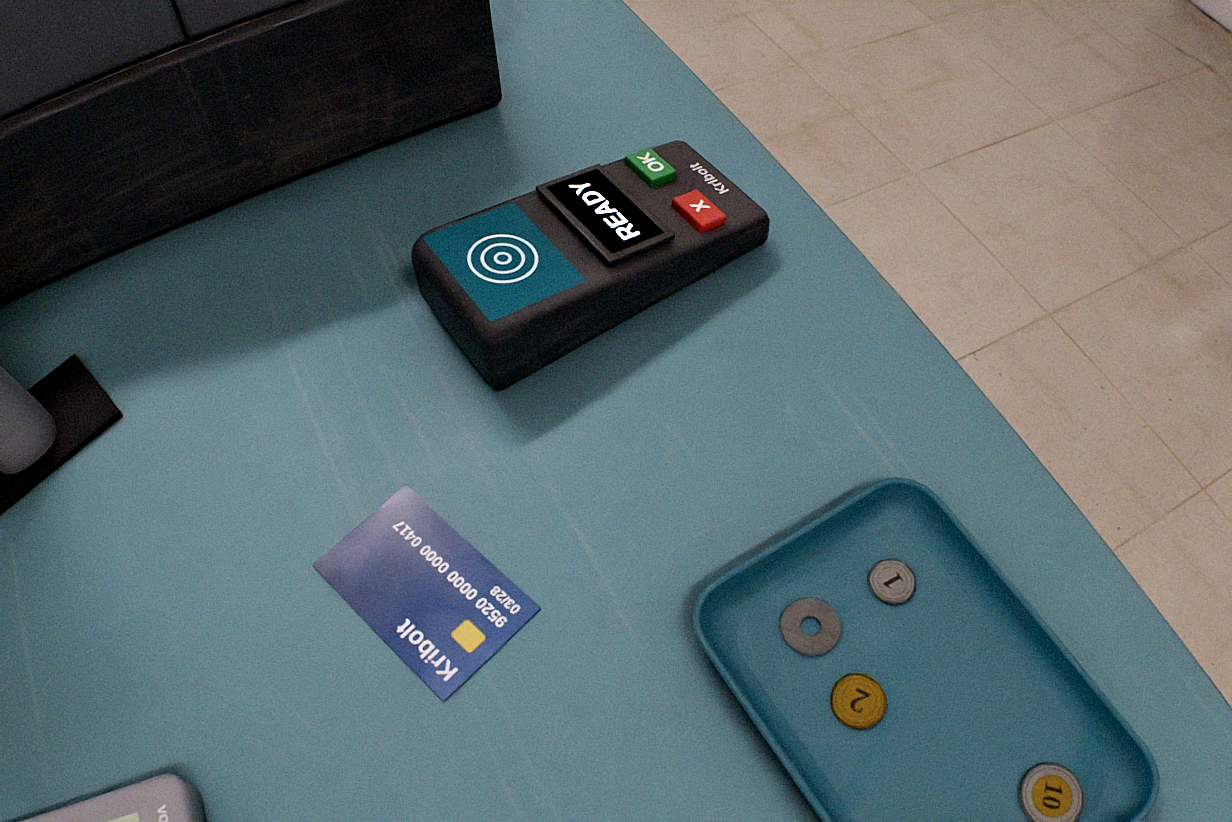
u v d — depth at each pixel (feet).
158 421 1.473
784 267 1.612
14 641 1.260
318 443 1.440
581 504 1.369
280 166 1.713
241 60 1.517
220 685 1.225
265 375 1.518
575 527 1.348
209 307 1.607
